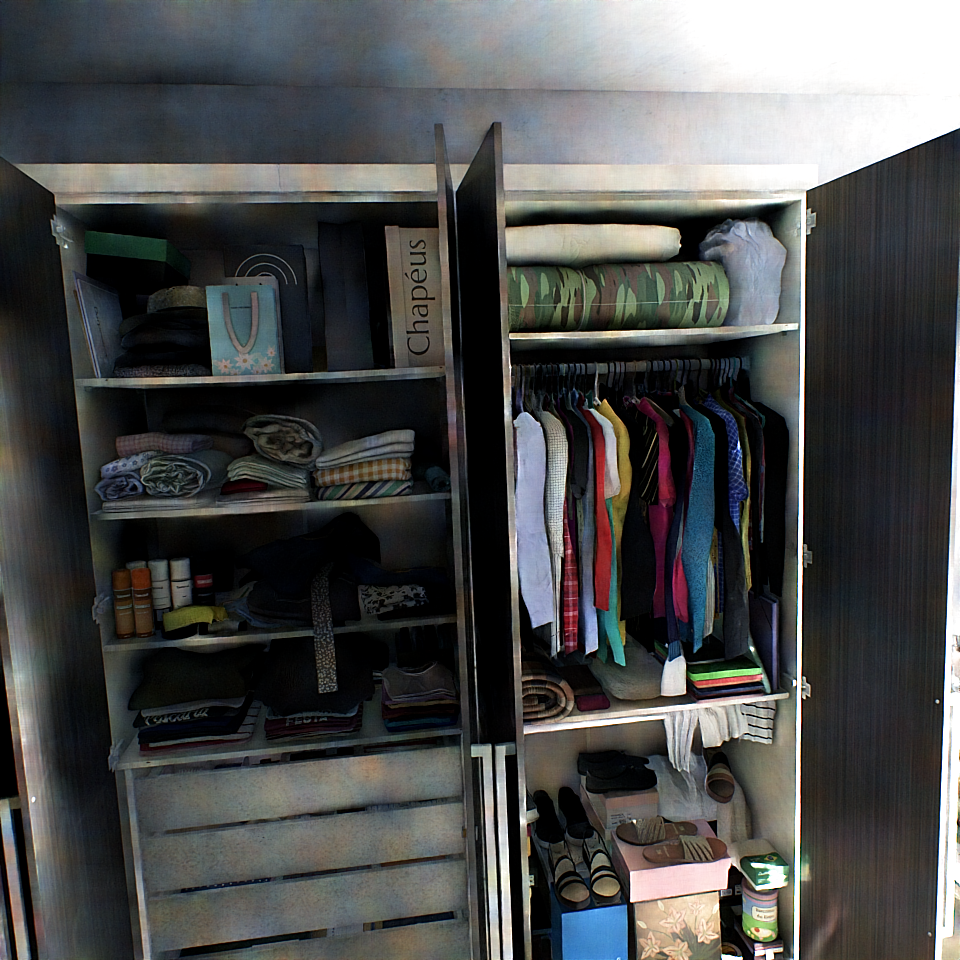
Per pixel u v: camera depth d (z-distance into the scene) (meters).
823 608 1.906
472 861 1.459
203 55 1.987
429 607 1.903
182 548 2.282
